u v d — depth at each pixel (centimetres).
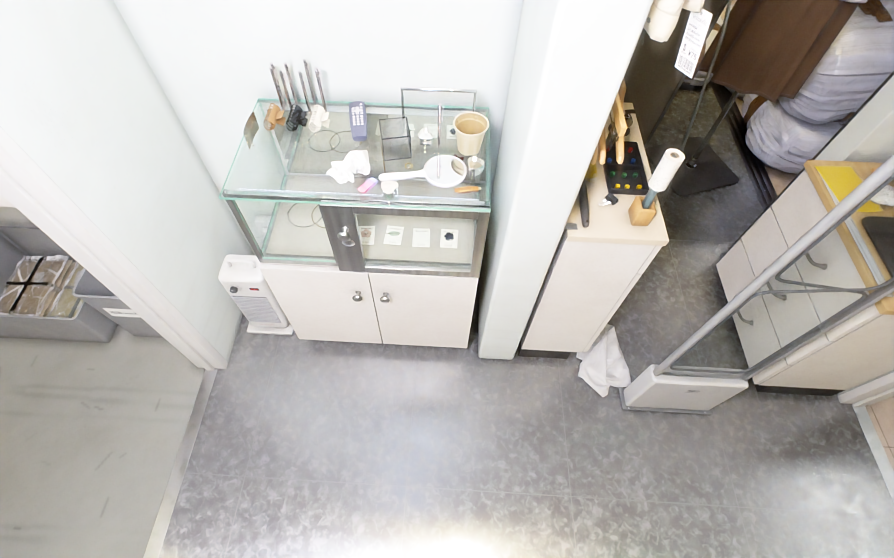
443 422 183.9
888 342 147.7
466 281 148.1
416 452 177.9
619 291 149.9
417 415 185.4
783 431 182.6
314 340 202.4
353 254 138.8
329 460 176.2
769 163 251.4
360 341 192.1
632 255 133.1
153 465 175.0
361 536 162.9
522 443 179.8
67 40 107.3
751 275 188.9
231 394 189.6
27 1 96.9
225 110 148.7
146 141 136.9
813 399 189.4
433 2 116.9
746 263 192.4
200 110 149.3
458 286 150.9
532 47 97.0
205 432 181.5
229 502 168.5
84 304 185.5
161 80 140.6
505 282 145.4
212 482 172.0
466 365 196.6
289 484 171.7
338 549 160.8
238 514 166.4
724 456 177.6
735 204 244.6
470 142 123.7
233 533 163.2
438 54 128.5
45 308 202.8
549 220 119.1
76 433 181.1
